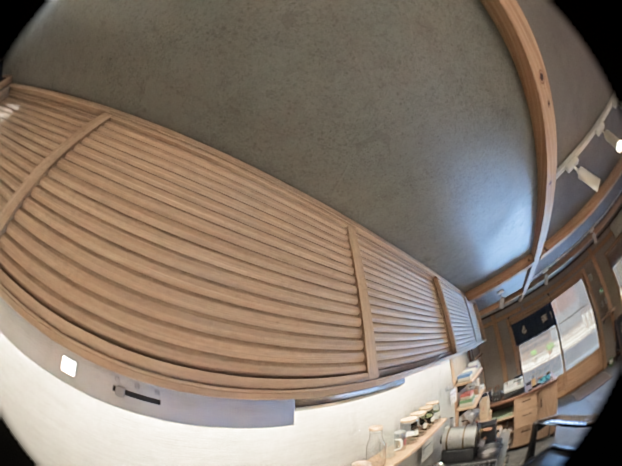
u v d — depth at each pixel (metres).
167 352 0.172
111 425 0.204
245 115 0.335
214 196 0.338
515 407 0.782
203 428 0.373
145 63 0.204
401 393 0.881
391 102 0.303
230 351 0.219
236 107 0.319
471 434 0.552
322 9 0.172
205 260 0.270
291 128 0.361
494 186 0.424
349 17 0.180
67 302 0.115
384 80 0.269
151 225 0.241
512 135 0.279
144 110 0.286
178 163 0.325
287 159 0.420
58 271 0.119
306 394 0.226
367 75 0.266
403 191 0.481
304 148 0.398
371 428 0.573
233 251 0.303
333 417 0.614
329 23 0.193
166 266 0.227
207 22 0.174
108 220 0.197
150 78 0.234
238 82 0.279
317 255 0.413
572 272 1.107
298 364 0.262
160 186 0.279
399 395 0.864
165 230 0.253
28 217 0.092
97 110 0.235
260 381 0.210
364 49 0.227
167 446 0.269
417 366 0.442
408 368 0.416
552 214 0.466
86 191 0.182
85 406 0.181
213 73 0.258
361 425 0.641
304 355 0.273
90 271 0.153
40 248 0.103
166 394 0.161
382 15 0.166
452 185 0.448
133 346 0.150
